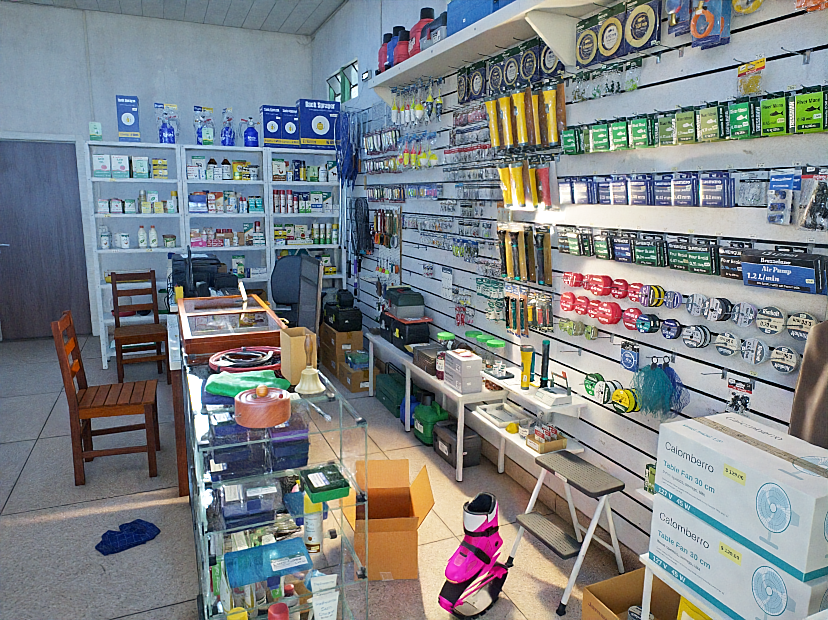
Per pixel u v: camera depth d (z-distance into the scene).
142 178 5.149
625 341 2.406
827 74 1.638
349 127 5.218
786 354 1.766
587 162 2.574
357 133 5.383
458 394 3.191
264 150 5.506
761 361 1.838
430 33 3.324
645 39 2.178
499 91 2.926
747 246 1.894
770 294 1.832
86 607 2.255
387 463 2.793
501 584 2.329
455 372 3.230
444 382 3.368
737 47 1.884
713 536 1.540
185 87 6.470
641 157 2.285
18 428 3.951
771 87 1.788
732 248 1.851
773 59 1.790
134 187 6.442
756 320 1.844
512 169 2.786
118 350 4.651
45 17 5.872
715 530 1.534
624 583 2.230
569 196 2.589
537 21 2.492
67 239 6.371
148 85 6.327
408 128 4.368
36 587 2.365
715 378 2.036
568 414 2.717
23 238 6.211
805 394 1.600
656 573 1.733
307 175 5.780
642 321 2.255
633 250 2.267
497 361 3.085
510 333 3.149
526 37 2.902
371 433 3.934
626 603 2.254
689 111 1.967
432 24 3.305
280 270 5.279
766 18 1.789
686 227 2.110
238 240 5.651
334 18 5.995
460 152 3.592
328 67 6.307
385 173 4.867
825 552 1.335
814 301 1.709
